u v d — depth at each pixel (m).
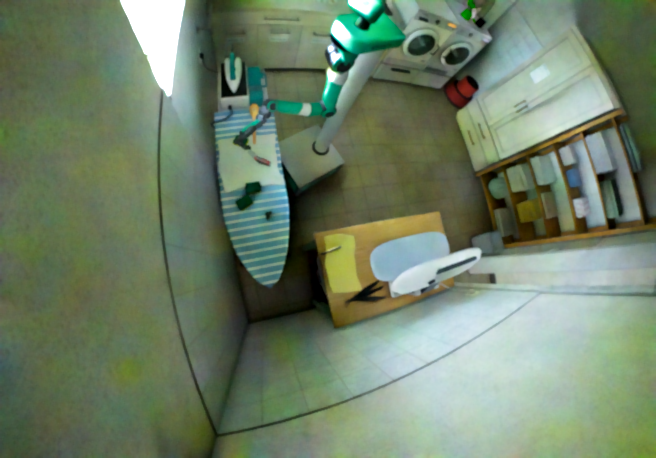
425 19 1.778
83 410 0.159
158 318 0.442
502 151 2.504
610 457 0.180
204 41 1.294
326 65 2.375
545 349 0.566
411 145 2.747
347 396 0.661
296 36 1.866
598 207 1.807
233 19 1.487
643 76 1.056
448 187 2.835
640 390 0.248
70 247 0.215
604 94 1.236
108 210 0.320
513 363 0.575
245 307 1.945
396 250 1.406
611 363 0.362
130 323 0.327
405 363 0.793
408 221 1.621
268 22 1.624
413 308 1.453
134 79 0.407
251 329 1.719
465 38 2.062
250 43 1.809
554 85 1.651
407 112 2.823
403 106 2.821
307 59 2.219
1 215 0.115
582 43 1.235
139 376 0.301
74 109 0.220
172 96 0.672
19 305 0.123
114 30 0.288
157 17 0.652
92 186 0.276
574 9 1.356
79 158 0.242
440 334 0.958
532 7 1.751
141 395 0.285
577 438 0.246
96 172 0.287
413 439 0.423
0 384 0.083
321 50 2.124
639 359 0.315
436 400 0.542
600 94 1.269
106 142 0.316
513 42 2.190
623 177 1.491
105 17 0.249
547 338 0.618
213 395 0.605
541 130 1.956
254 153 1.270
